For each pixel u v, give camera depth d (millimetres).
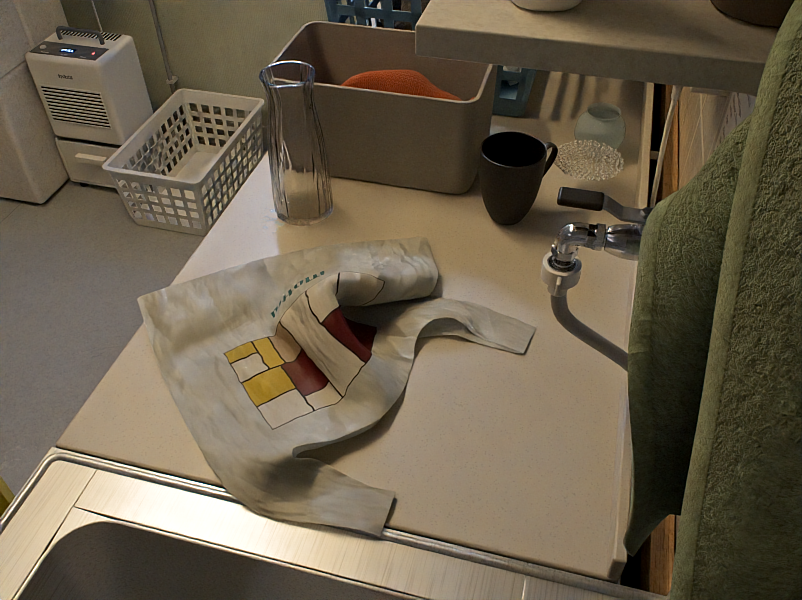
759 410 316
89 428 770
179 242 2399
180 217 2375
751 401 318
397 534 677
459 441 754
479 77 1116
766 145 285
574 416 775
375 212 1029
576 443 751
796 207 276
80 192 2601
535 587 644
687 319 344
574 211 1027
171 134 2853
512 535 679
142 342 856
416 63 1128
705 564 370
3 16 2209
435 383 809
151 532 686
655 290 352
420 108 969
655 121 1632
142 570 746
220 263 955
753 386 315
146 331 869
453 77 1127
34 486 720
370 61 1146
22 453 1820
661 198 1105
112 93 2311
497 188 943
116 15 2557
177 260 2335
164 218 2484
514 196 946
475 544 674
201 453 746
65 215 2507
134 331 2115
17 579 653
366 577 652
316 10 2351
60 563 690
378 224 1010
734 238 307
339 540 677
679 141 1209
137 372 824
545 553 666
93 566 726
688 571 382
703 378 363
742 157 300
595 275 932
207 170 2269
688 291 337
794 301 287
